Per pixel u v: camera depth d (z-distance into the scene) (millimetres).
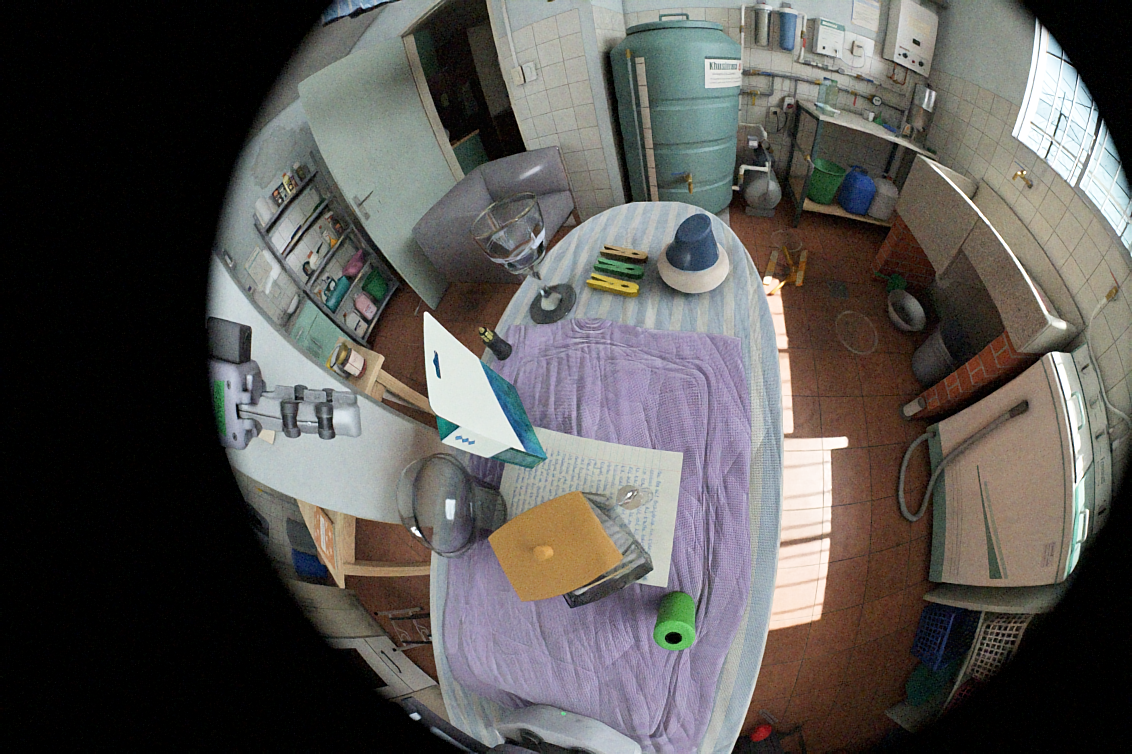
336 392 76
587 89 1072
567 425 243
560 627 125
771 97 1418
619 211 443
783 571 707
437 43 1217
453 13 753
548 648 107
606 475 215
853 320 1327
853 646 402
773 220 1846
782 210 1926
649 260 365
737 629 127
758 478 209
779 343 1276
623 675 96
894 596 506
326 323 838
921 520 689
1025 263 515
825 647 442
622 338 295
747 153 1841
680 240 289
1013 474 317
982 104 470
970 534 397
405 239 1172
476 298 1571
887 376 1124
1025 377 374
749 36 1056
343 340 507
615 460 223
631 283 330
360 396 253
